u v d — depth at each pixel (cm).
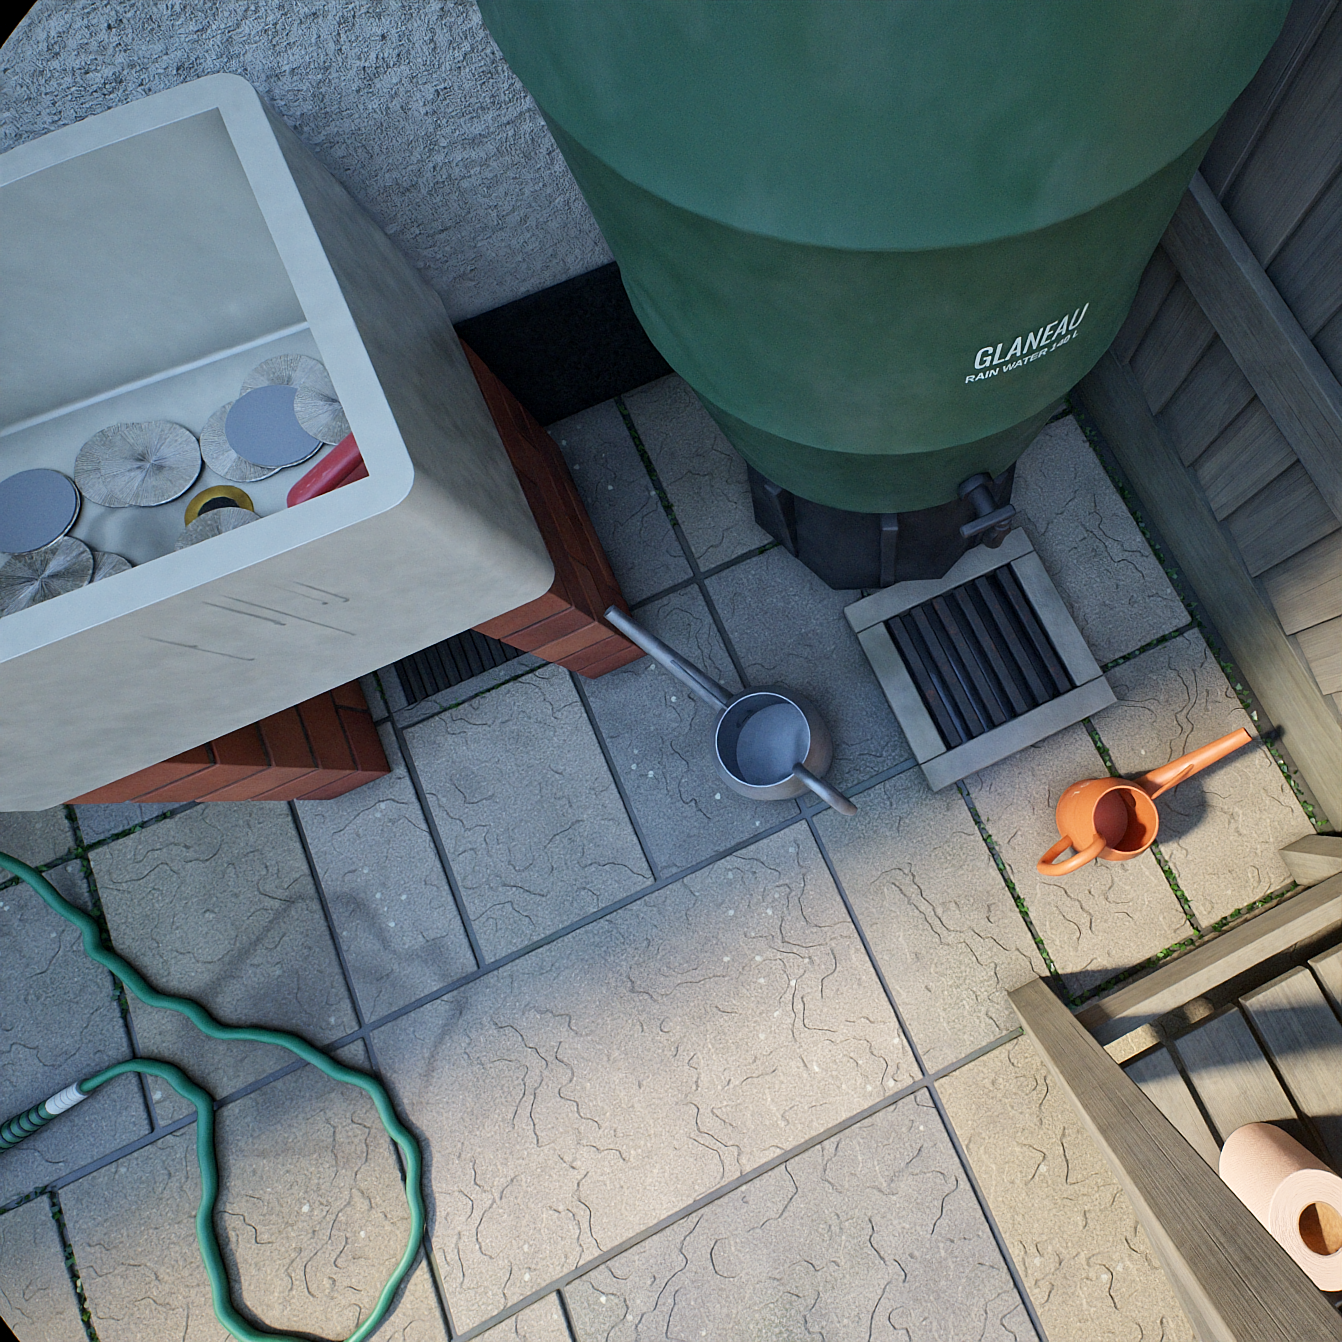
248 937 107.0
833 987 106.1
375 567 60.1
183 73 64.2
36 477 76.3
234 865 108.9
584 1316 98.0
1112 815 110.5
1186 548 114.2
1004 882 109.1
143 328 74.0
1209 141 44.8
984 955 107.0
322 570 57.5
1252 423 89.7
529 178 84.5
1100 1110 65.0
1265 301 76.2
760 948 107.0
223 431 77.2
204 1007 105.2
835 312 44.8
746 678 115.3
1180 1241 46.8
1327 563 88.2
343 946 106.7
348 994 105.6
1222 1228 46.3
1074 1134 102.5
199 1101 101.4
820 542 102.4
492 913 107.7
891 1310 98.3
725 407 62.5
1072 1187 101.2
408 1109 102.7
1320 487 80.1
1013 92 32.3
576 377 115.2
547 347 106.9
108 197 63.2
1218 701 114.5
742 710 105.2
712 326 50.9
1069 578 118.3
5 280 65.4
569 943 107.0
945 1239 99.9
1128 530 119.9
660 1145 101.9
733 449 122.3
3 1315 97.5
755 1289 98.7
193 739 73.3
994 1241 99.9
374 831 109.9
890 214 37.3
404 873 108.7
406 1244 99.6
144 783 79.1
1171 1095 81.6
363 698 112.9
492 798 110.9
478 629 80.4
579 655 101.6
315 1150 101.8
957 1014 105.4
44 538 74.7
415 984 105.8
